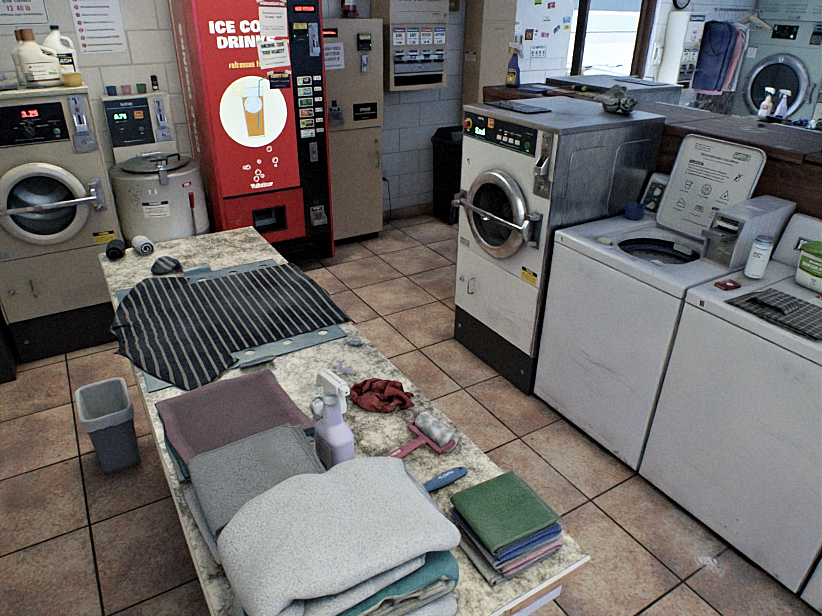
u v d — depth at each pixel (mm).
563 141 2346
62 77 2810
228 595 995
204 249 2366
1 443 2595
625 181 2646
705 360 2017
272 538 829
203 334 1753
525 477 2456
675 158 2645
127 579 1995
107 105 3591
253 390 1498
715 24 6031
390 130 4902
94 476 2427
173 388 1525
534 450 2607
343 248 4677
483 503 1067
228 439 1330
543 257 2590
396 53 4302
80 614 1873
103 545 2119
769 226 2177
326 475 943
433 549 860
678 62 6063
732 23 6042
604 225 2567
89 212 3016
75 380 3037
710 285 2035
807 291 1999
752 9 6227
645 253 2684
